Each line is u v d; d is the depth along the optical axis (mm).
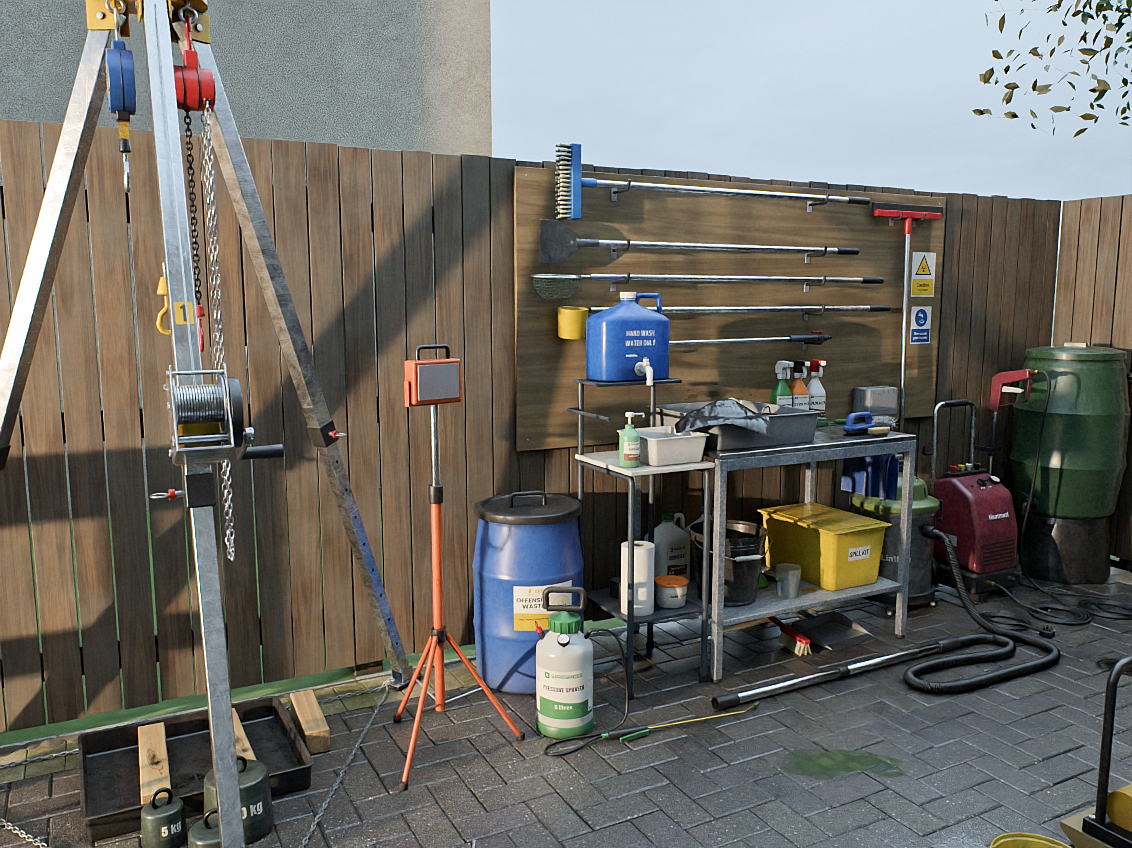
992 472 4620
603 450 3528
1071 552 4211
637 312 3105
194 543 1866
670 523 3497
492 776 2533
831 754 2649
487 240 3201
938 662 3242
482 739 2746
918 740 2734
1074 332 4604
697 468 3016
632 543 2942
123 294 2691
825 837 2245
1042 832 2263
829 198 3761
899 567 3530
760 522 3944
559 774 2543
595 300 3401
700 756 2641
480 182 3163
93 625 2763
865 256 4003
